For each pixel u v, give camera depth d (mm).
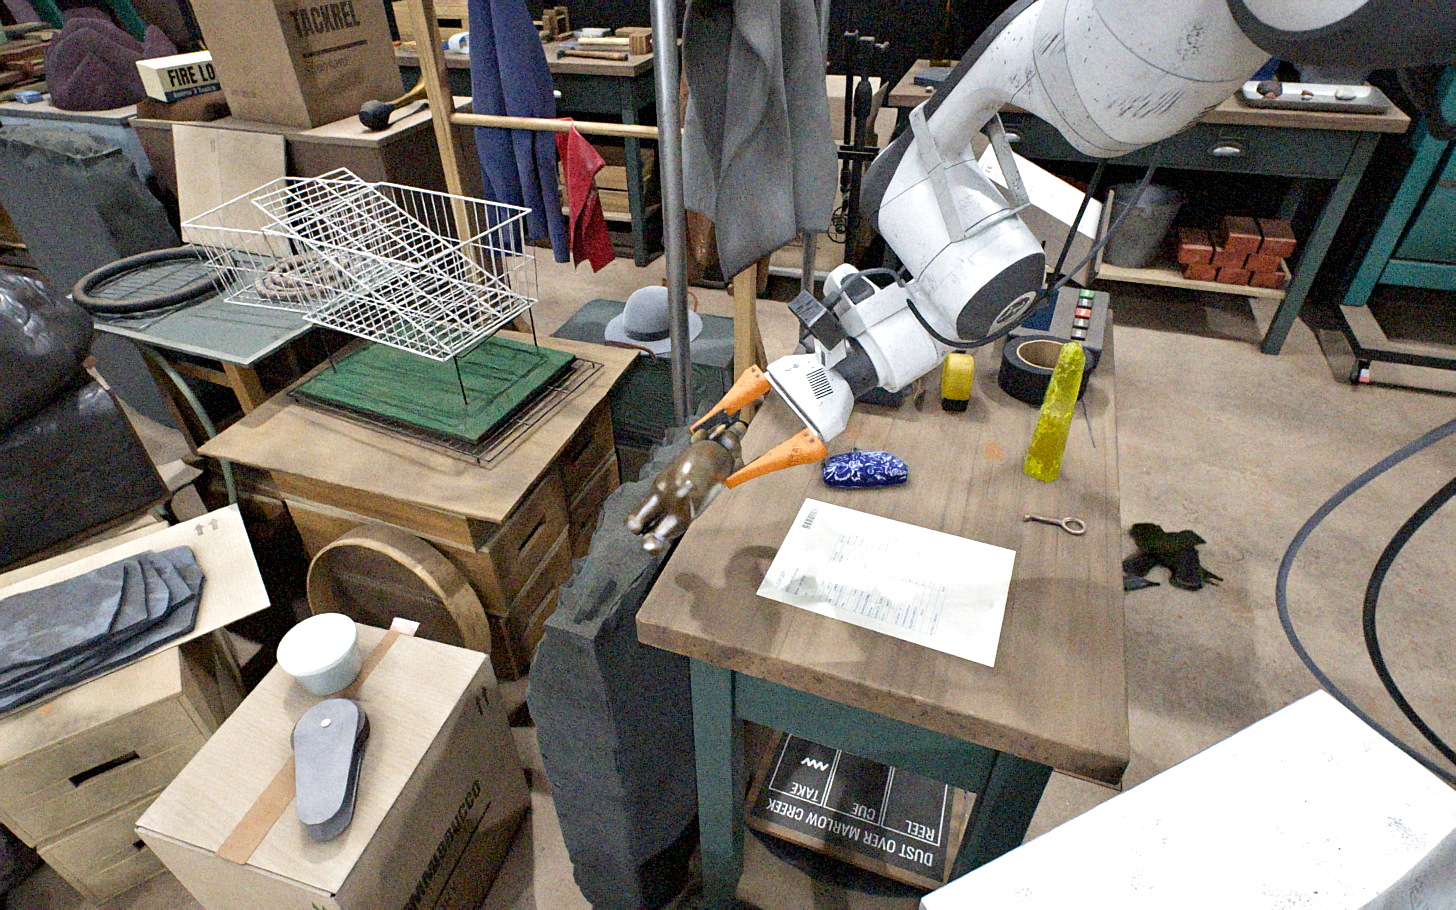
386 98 2212
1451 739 1582
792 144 1459
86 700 1288
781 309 3219
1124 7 410
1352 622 1827
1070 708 694
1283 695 1679
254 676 1823
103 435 1678
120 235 2157
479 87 1889
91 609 1366
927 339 726
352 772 1109
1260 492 2204
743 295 1900
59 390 1621
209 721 1385
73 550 1736
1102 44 429
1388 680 400
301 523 1721
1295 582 1932
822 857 1152
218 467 2099
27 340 1533
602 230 1990
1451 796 599
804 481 963
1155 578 1960
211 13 1982
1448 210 2481
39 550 1703
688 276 2016
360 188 2046
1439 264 2594
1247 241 2660
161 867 1453
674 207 1198
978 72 539
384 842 1072
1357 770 618
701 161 1545
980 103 562
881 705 732
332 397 1728
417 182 2099
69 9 3765
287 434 1685
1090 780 1542
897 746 837
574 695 950
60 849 1318
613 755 990
